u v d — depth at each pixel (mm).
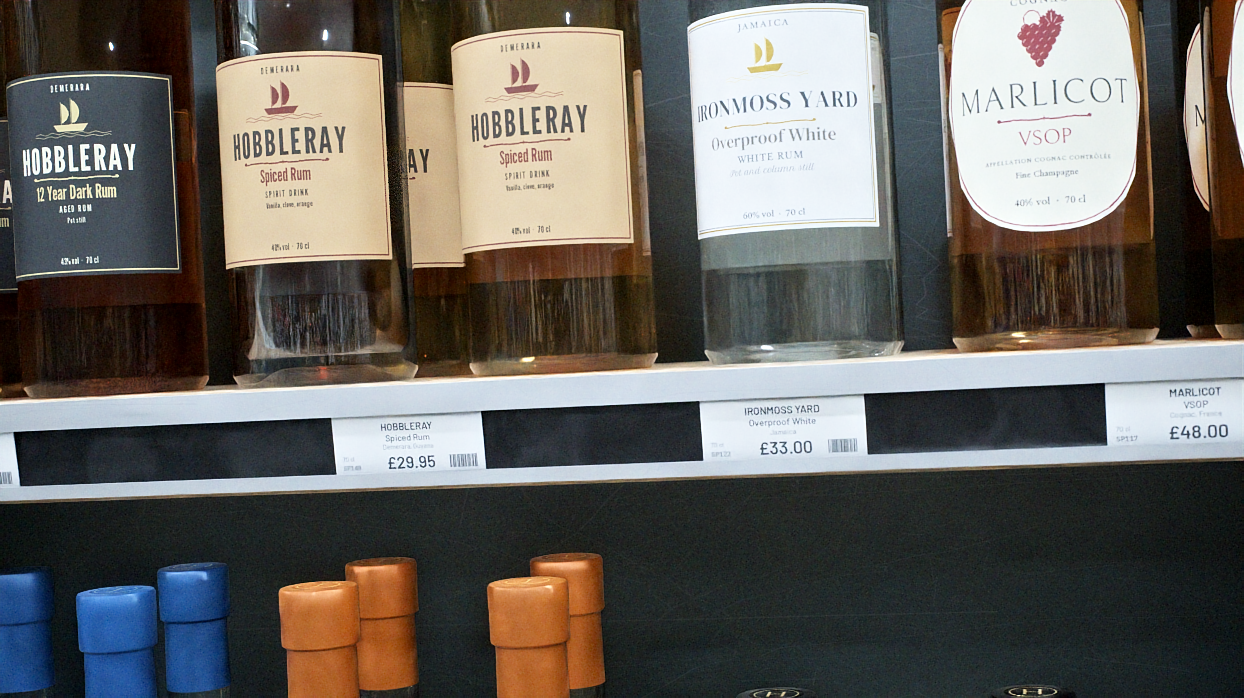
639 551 938
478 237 679
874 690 912
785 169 644
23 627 843
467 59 680
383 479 668
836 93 646
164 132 723
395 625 802
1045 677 893
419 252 778
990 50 633
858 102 651
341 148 692
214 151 987
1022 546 895
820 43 645
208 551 991
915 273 905
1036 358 616
